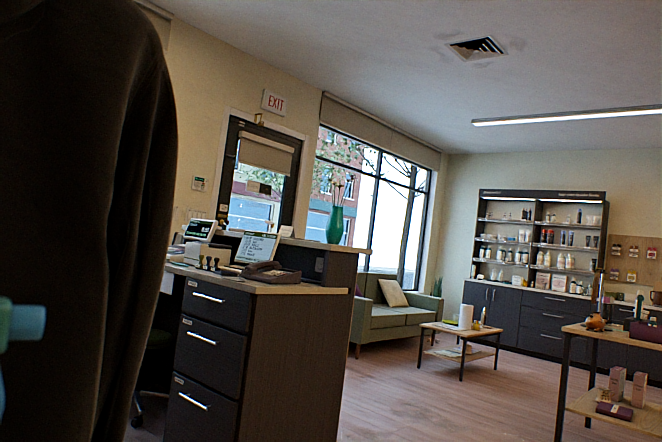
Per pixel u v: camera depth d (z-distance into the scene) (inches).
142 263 18.43
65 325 16.85
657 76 147.24
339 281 87.50
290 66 178.69
